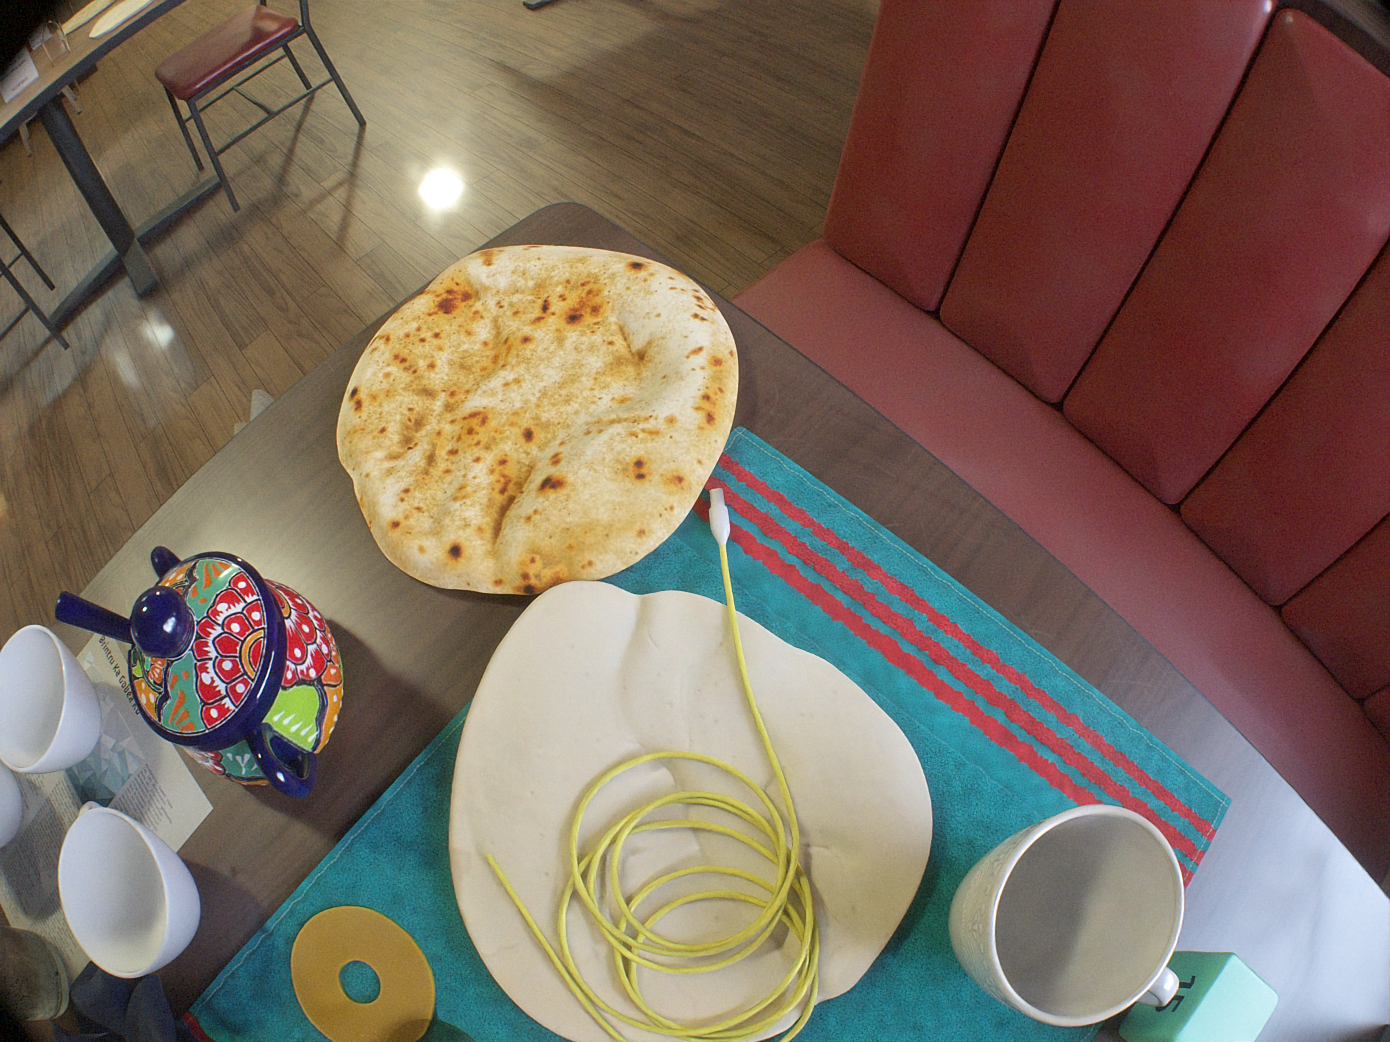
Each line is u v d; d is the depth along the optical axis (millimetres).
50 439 1350
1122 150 568
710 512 429
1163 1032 271
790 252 1551
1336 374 528
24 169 2008
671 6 2088
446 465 441
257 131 1844
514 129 1754
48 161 1992
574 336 478
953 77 643
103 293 1560
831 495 443
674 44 1958
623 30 2004
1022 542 438
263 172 1735
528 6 2092
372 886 342
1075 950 306
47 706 358
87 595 407
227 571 319
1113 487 802
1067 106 581
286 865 346
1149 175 568
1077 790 371
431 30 2066
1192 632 720
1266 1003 262
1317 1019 296
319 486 446
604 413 450
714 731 371
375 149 1743
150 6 955
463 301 492
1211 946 330
